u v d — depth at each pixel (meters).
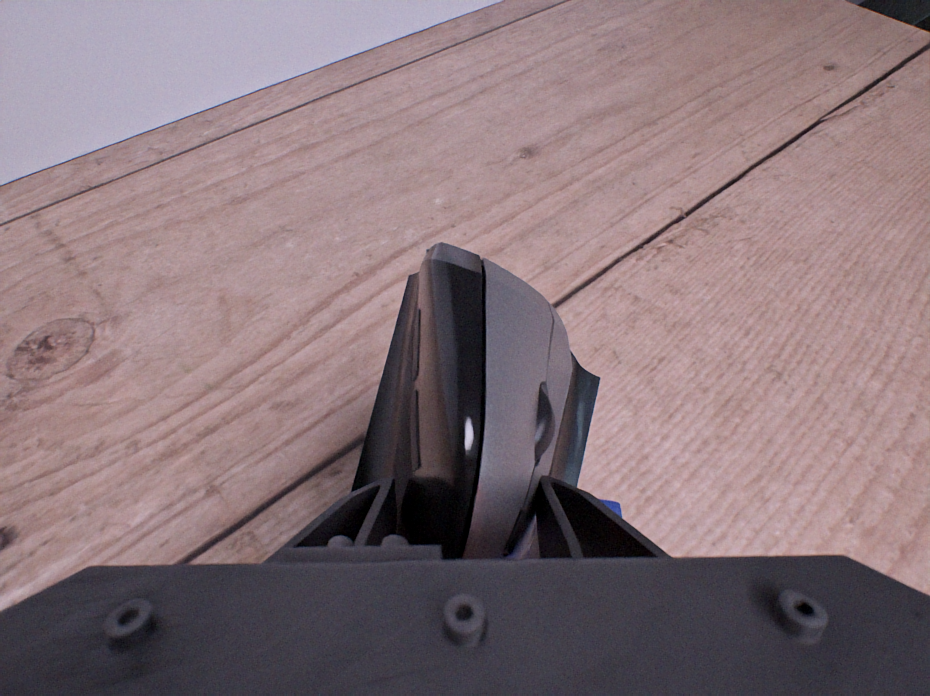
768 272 0.344
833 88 0.474
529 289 0.138
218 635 0.055
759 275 0.342
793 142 0.427
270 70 0.464
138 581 0.061
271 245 0.358
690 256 0.352
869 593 0.058
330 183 0.396
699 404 0.287
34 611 0.058
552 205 0.382
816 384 0.295
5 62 0.348
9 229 0.366
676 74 0.488
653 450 0.272
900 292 0.334
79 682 0.051
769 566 0.061
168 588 0.060
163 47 0.400
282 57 0.463
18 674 0.051
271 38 0.446
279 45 0.455
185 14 0.395
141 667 0.052
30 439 0.275
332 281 0.339
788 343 0.311
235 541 0.245
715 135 0.432
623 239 0.362
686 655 0.052
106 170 0.404
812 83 0.479
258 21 0.431
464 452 0.091
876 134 0.433
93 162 0.410
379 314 0.323
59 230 0.366
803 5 0.571
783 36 0.531
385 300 0.330
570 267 0.346
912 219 0.374
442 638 0.054
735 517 0.252
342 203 0.383
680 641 0.053
